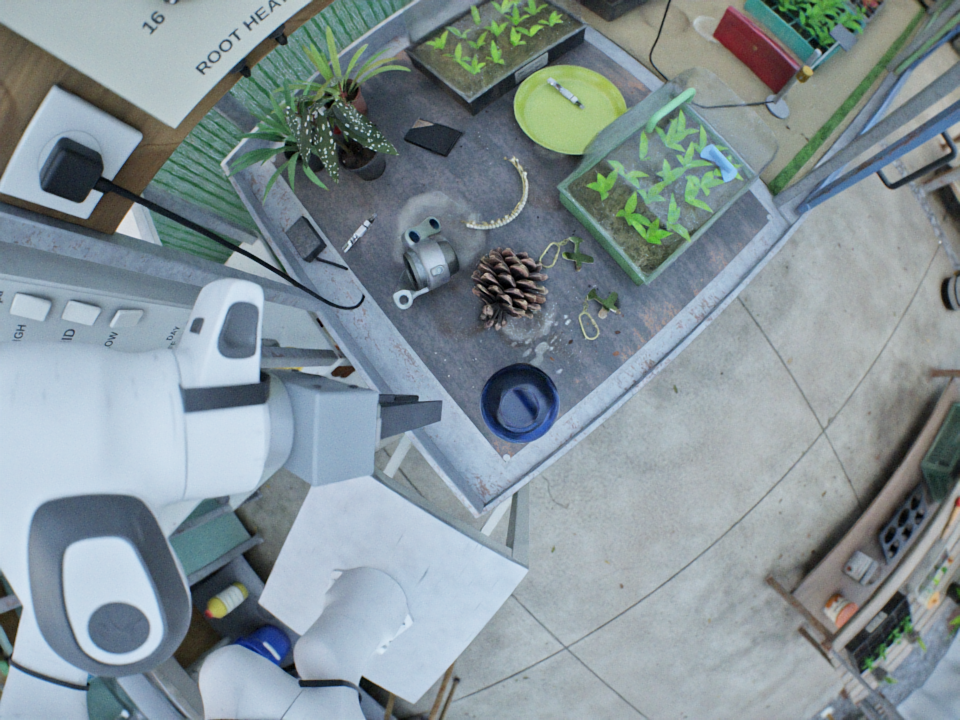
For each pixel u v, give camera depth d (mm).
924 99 196
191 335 192
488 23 623
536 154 645
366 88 700
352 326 684
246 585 1359
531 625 1370
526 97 642
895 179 1190
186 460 154
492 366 639
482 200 654
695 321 603
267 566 1544
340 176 695
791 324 1283
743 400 1303
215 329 174
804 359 1267
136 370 147
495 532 1412
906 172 1175
